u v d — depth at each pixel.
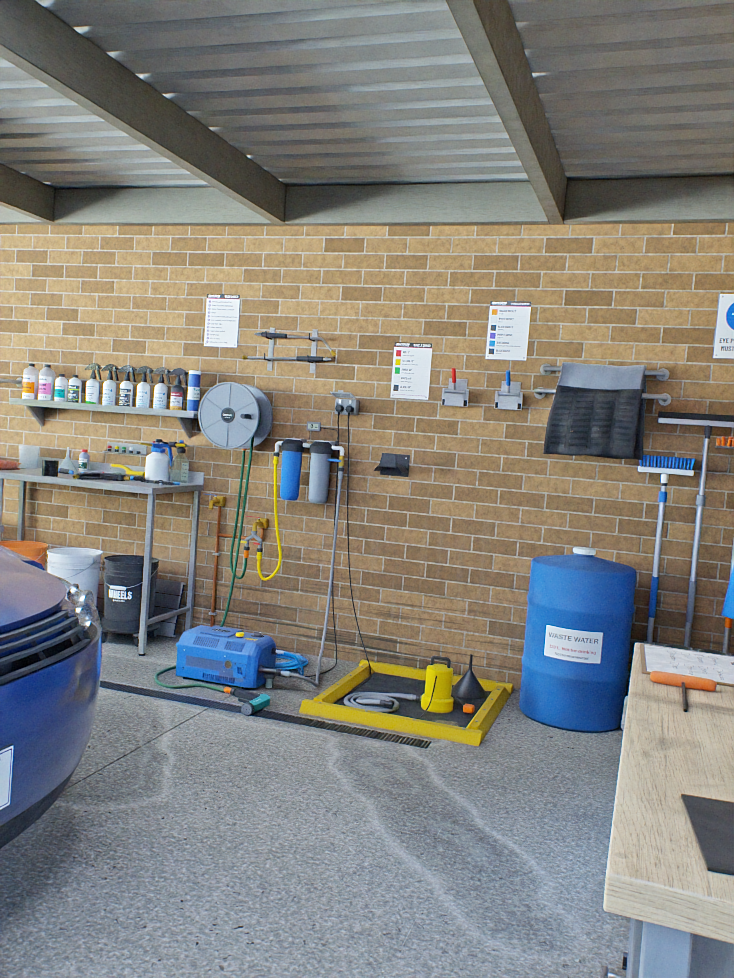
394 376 4.718
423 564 4.705
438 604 4.687
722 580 4.236
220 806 2.922
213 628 4.399
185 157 3.813
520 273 4.490
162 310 5.157
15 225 5.460
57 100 3.842
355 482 4.812
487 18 2.417
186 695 4.061
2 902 2.284
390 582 4.768
